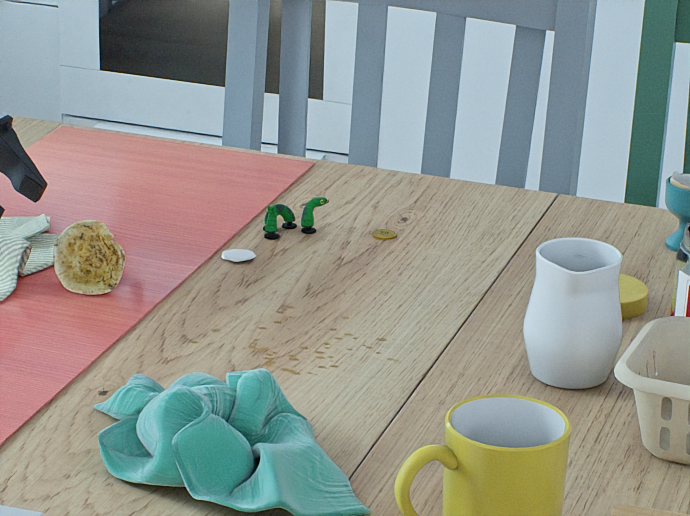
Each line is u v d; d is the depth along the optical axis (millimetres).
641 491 1411
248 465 1384
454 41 2205
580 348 1534
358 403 1524
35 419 1482
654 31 2116
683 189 1802
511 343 1634
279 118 2299
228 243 1814
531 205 1928
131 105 3710
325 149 3616
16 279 1689
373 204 1917
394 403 1526
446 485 1294
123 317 1650
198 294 1705
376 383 1557
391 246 1820
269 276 1746
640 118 2144
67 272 1691
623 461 1452
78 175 1956
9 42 3767
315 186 1957
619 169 3463
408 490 1273
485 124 3512
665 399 1517
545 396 1546
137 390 1474
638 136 2149
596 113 3439
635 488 1415
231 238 1822
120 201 1895
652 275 1777
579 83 2141
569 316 1529
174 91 3671
